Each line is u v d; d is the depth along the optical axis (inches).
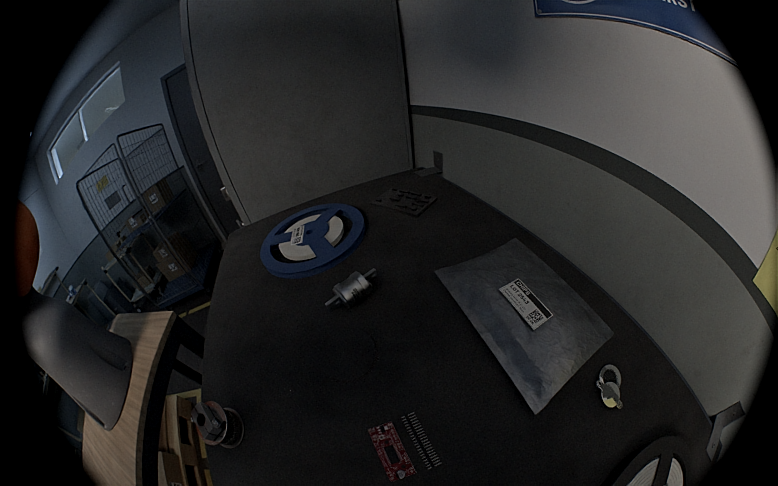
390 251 11.44
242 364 6.93
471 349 7.02
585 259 9.06
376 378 6.60
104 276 43.05
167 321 9.96
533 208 11.52
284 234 13.05
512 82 8.64
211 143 12.30
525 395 5.15
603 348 5.66
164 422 20.01
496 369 6.29
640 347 4.95
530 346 6.15
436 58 12.41
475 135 13.38
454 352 7.04
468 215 13.26
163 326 9.57
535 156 9.87
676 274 4.05
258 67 10.63
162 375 7.67
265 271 11.23
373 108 17.09
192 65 7.41
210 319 8.71
